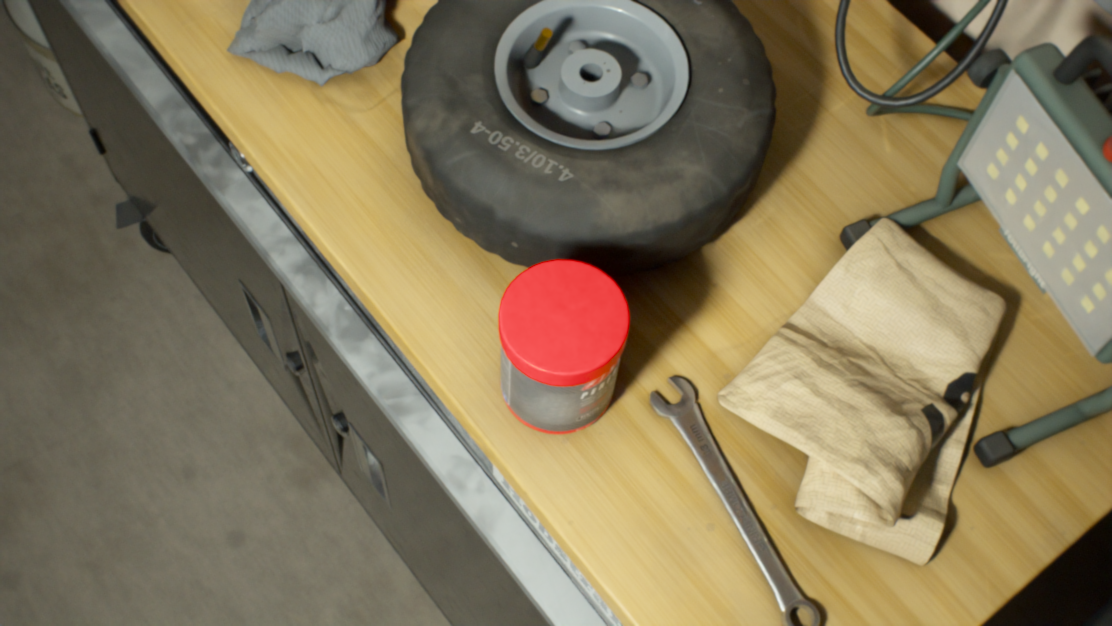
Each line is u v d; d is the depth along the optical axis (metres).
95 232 1.936
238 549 1.723
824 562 0.768
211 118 0.966
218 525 1.737
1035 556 0.776
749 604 0.754
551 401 0.749
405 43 0.932
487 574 1.103
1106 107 0.704
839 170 0.899
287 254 0.954
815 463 0.771
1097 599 1.327
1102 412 0.793
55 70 1.814
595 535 0.769
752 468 0.793
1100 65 0.926
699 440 0.795
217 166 0.986
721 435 0.803
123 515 1.737
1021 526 0.784
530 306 0.729
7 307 1.871
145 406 1.811
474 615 1.308
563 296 0.733
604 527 0.771
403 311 0.832
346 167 0.881
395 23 0.940
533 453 0.791
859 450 0.760
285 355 1.359
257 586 1.701
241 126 0.892
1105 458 0.808
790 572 0.764
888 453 0.760
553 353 0.716
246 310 1.423
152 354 1.848
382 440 1.159
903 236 0.852
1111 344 0.726
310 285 0.943
